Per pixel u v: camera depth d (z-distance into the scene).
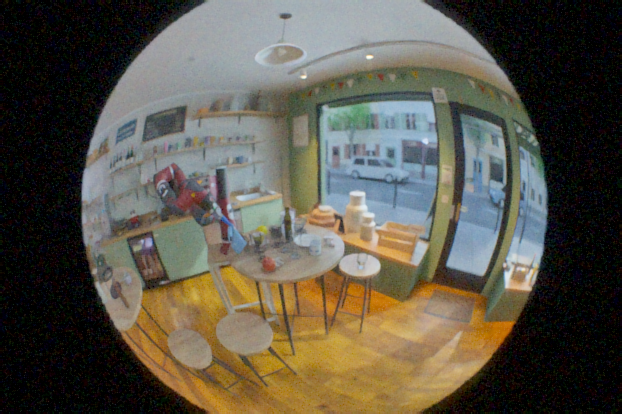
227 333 0.671
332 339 1.322
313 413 0.377
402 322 1.384
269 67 1.784
